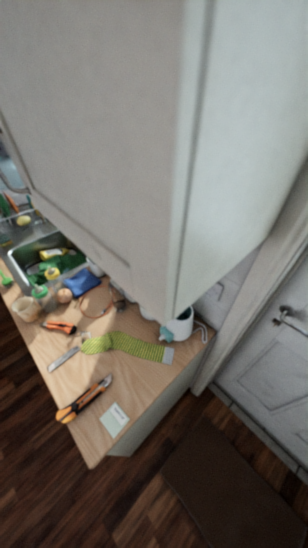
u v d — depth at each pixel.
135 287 0.294
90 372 0.722
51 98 0.215
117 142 0.160
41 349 0.782
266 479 1.154
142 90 0.120
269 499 1.086
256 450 1.242
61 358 0.752
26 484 1.147
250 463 1.201
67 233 0.430
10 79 0.266
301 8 0.132
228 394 1.457
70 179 0.288
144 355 0.760
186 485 1.128
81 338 0.813
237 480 1.136
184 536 1.016
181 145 0.126
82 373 0.719
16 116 0.320
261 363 1.030
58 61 0.175
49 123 0.248
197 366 1.107
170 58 0.099
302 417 0.980
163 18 0.092
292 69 0.163
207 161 0.151
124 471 1.181
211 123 0.132
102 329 0.840
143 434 1.070
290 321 0.749
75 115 0.198
